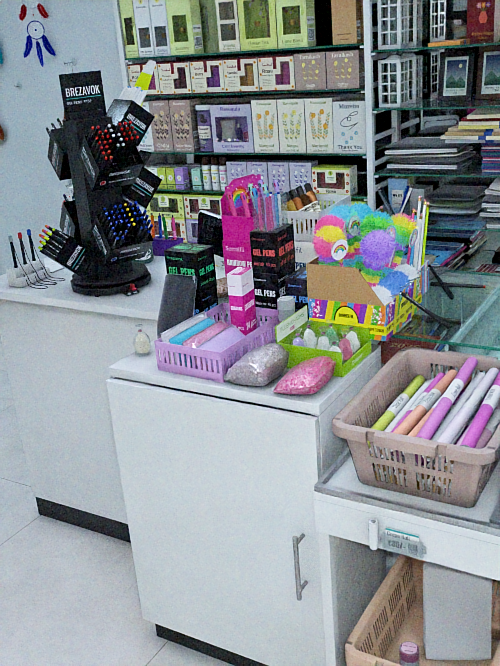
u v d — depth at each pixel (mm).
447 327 1929
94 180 2215
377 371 1953
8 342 2659
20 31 3972
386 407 1768
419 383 1850
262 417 1741
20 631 2354
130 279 2407
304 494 1758
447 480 1515
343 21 3027
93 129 2157
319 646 1901
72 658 2235
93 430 2599
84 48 3813
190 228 3736
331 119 3196
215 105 3432
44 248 2421
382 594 1930
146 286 2450
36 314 2540
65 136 2348
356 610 2026
